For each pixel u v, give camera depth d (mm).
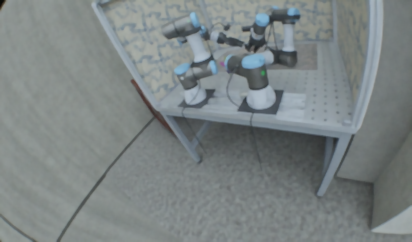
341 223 759
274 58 740
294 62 689
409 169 423
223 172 1367
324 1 842
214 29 1462
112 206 1959
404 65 342
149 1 885
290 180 1112
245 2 1137
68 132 1437
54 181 1291
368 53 294
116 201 2015
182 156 1666
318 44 1027
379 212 607
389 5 252
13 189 810
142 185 1539
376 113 544
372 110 549
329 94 628
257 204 1071
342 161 875
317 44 1031
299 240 798
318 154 1171
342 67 736
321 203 906
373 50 284
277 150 1343
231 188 1232
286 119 614
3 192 663
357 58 476
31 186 1032
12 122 852
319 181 1019
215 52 1565
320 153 1170
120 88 1935
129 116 2108
